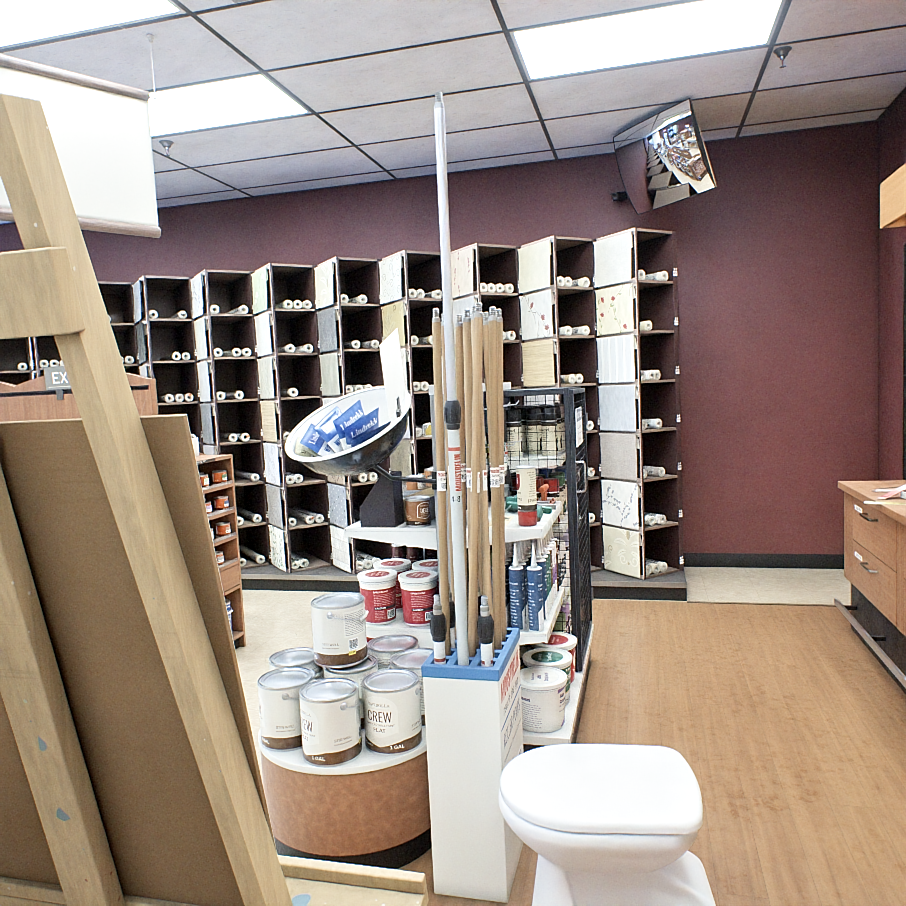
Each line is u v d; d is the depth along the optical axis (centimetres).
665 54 373.7
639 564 466.9
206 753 63.9
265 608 486.6
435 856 202.8
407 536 259.1
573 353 502.7
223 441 555.6
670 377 477.1
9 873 81.1
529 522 251.0
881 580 332.4
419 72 380.5
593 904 176.8
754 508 528.4
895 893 195.8
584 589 336.9
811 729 287.5
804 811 234.1
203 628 64.1
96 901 74.3
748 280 515.9
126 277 637.6
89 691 70.0
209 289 581.5
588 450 497.6
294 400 583.8
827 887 199.2
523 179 547.6
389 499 260.3
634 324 457.5
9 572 63.9
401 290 495.6
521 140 494.0
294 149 490.8
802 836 221.6
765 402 520.3
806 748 273.2
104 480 57.7
